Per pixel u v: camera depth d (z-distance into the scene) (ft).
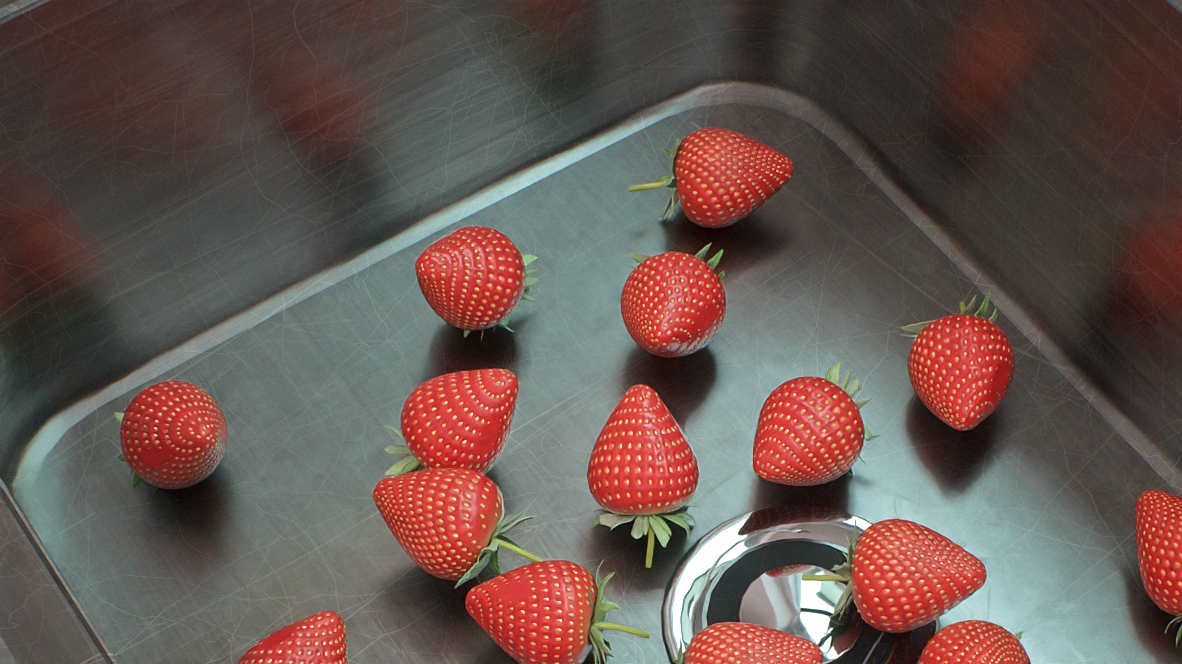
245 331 2.847
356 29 2.649
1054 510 2.716
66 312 2.682
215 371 2.815
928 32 2.756
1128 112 2.512
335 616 2.514
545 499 2.720
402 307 2.866
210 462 2.645
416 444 2.642
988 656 2.422
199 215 2.704
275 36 2.585
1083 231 2.683
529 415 2.782
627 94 2.990
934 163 2.877
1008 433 2.772
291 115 2.681
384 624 2.632
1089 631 2.632
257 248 2.796
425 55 2.740
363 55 2.683
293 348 2.833
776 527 2.696
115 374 2.794
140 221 2.655
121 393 2.797
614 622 2.635
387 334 2.844
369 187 2.836
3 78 2.402
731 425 2.775
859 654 2.613
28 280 2.614
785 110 3.037
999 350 2.702
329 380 2.808
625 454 2.601
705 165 2.837
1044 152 2.675
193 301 2.792
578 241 2.920
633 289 2.745
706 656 2.476
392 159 2.827
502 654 2.613
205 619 2.634
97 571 2.667
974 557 2.559
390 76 2.730
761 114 3.034
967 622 2.483
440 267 2.714
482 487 2.574
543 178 2.975
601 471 2.615
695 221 2.885
